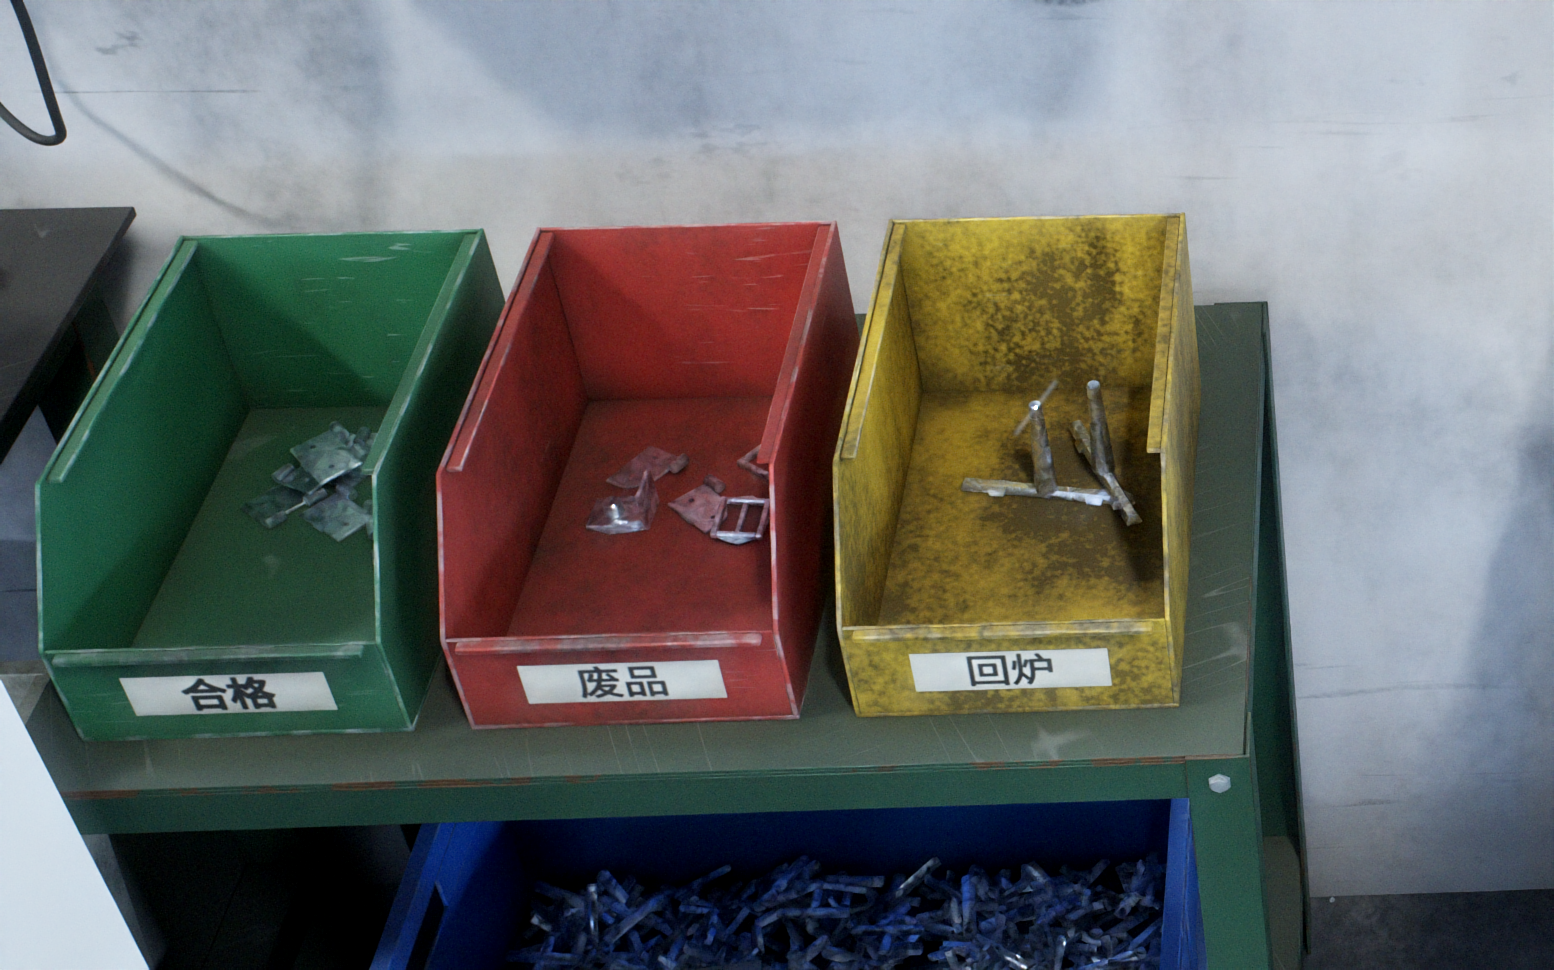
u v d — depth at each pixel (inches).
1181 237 70.36
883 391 68.93
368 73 73.14
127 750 63.96
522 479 68.42
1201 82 74.74
